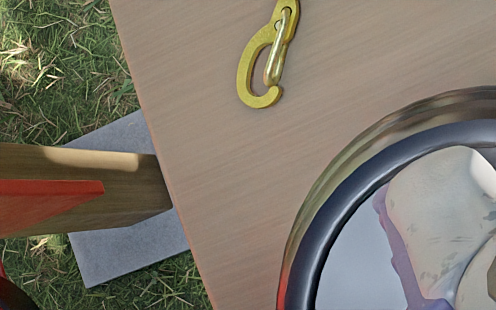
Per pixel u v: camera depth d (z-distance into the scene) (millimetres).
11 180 432
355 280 96
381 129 108
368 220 98
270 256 205
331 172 107
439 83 207
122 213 724
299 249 96
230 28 222
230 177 212
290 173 209
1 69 918
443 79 207
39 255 853
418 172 77
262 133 213
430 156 80
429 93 207
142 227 828
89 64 895
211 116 217
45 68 906
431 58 209
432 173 76
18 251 859
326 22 217
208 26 223
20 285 849
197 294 807
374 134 108
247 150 213
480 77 205
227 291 205
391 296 95
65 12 918
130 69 226
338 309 95
